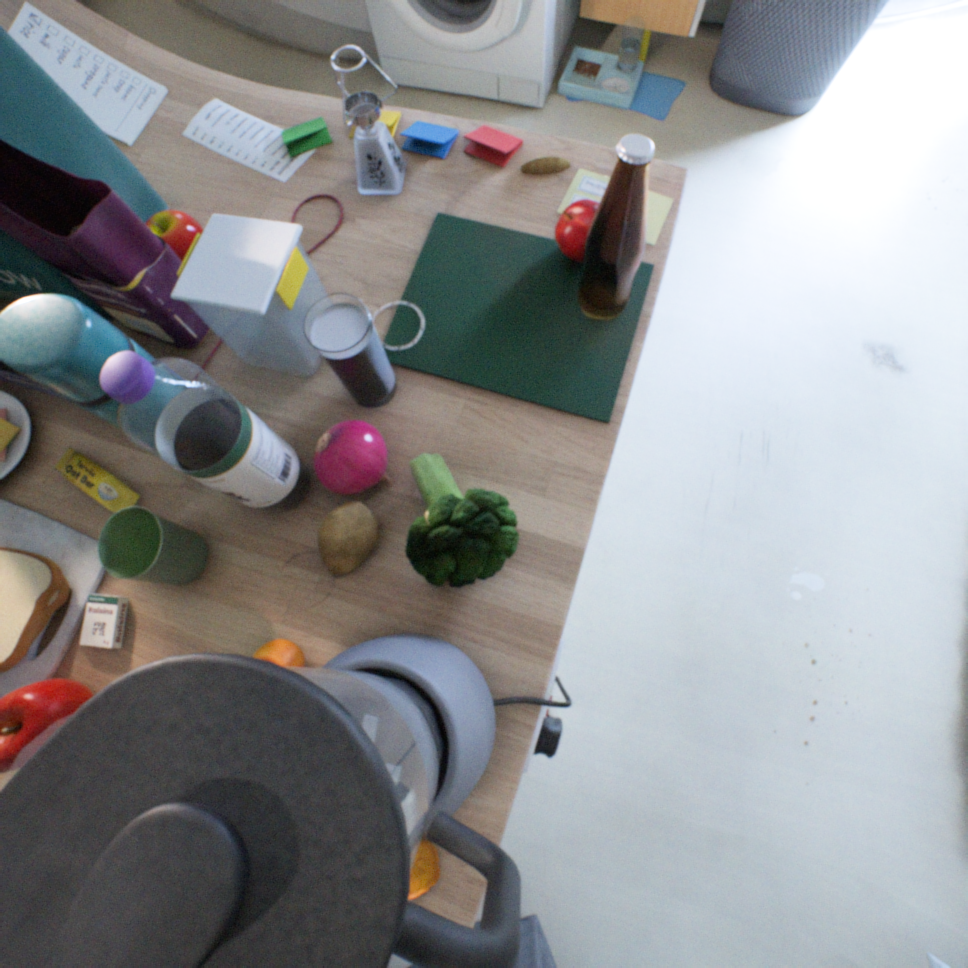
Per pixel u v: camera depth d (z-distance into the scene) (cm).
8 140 54.9
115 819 18.1
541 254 67.9
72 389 40.6
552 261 67.6
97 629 56.7
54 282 60.6
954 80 186.2
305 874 17.6
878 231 174.1
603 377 63.5
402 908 17.6
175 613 58.5
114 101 76.7
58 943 16.3
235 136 75.1
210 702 19.2
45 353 38.2
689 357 163.7
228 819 17.8
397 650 44.2
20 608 55.6
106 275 51.4
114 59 78.2
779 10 163.8
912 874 128.3
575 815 133.8
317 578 59.1
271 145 74.5
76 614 57.9
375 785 18.5
